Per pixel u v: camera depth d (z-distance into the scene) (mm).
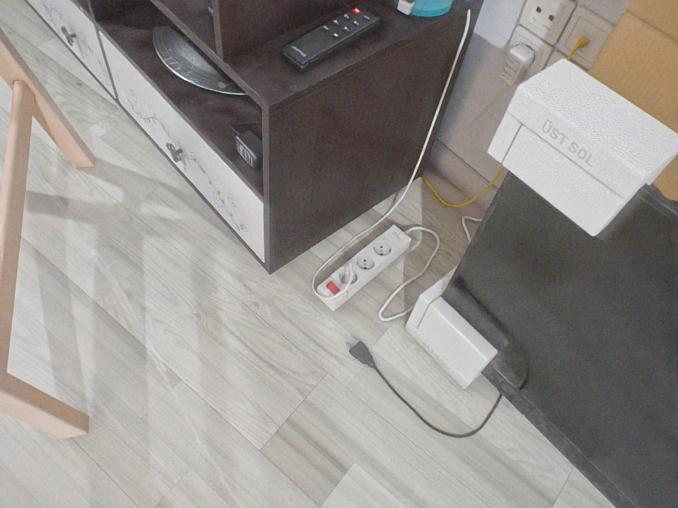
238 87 1094
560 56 1004
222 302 1162
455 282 991
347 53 857
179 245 1227
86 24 1235
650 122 621
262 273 1209
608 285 730
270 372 1091
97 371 1061
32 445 981
